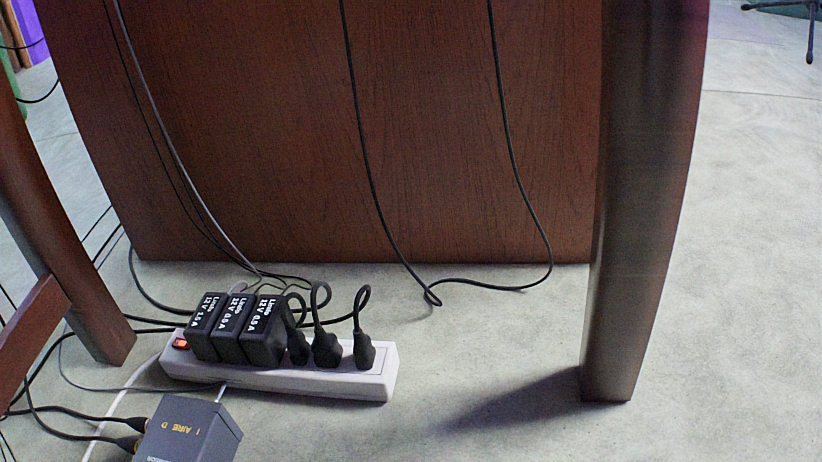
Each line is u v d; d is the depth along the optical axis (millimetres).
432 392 543
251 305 554
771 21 1469
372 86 552
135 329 661
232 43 536
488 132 569
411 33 509
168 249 759
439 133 578
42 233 477
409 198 639
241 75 560
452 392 540
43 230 478
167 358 564
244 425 529
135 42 543
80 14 520
